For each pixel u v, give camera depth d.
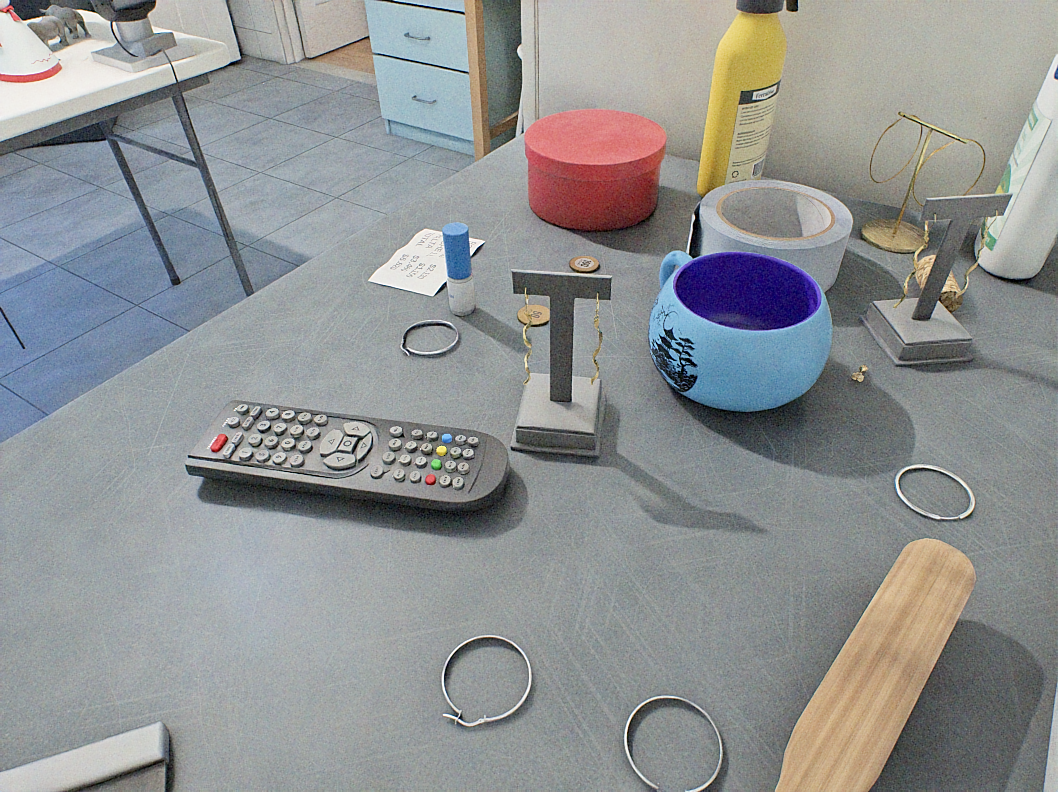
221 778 0.292
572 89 0.792
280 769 0.294
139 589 0.359
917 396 0.456
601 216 0.611
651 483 0.405
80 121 1.443
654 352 0.449
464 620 0.343
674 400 0.457
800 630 0.336
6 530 0.389
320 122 3.249
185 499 0.403
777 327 0.489
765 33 0.571
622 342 0.503
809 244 0.511
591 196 0.599
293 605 0.351
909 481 0.403
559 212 0.618
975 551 0.367
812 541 0.374
